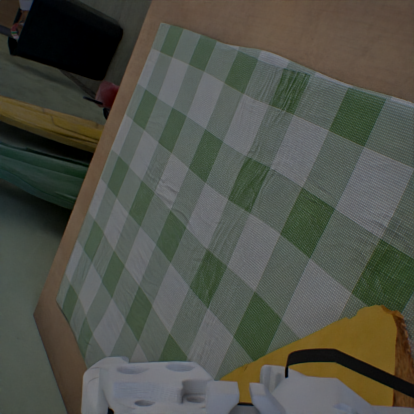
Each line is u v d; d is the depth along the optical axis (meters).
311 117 0.415
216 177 0.500
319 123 0.406
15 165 1.159
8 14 5.173
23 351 0.721
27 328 0.774
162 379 0.118
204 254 0.487
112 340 0.584
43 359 0.723
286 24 0.474
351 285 0.349
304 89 0.429
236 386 0.105
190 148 0.549
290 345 0.375
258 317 0.412
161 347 0.507
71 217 0.773
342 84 0.400
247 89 0.491
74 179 1.208
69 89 3.304
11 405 0.620
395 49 0.369
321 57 0.428
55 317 0.734
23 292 0.862
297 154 0.419
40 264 0.977
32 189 1.105
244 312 0.426
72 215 0.771
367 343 0.316
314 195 0.394
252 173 0.459
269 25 0.494
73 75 4.013
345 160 0.377
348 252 0.357
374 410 0.129
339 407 0.112
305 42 0.448
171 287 0.518
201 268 0.486
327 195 0.384
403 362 0.296
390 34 0.376
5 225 1.073
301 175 0.410
